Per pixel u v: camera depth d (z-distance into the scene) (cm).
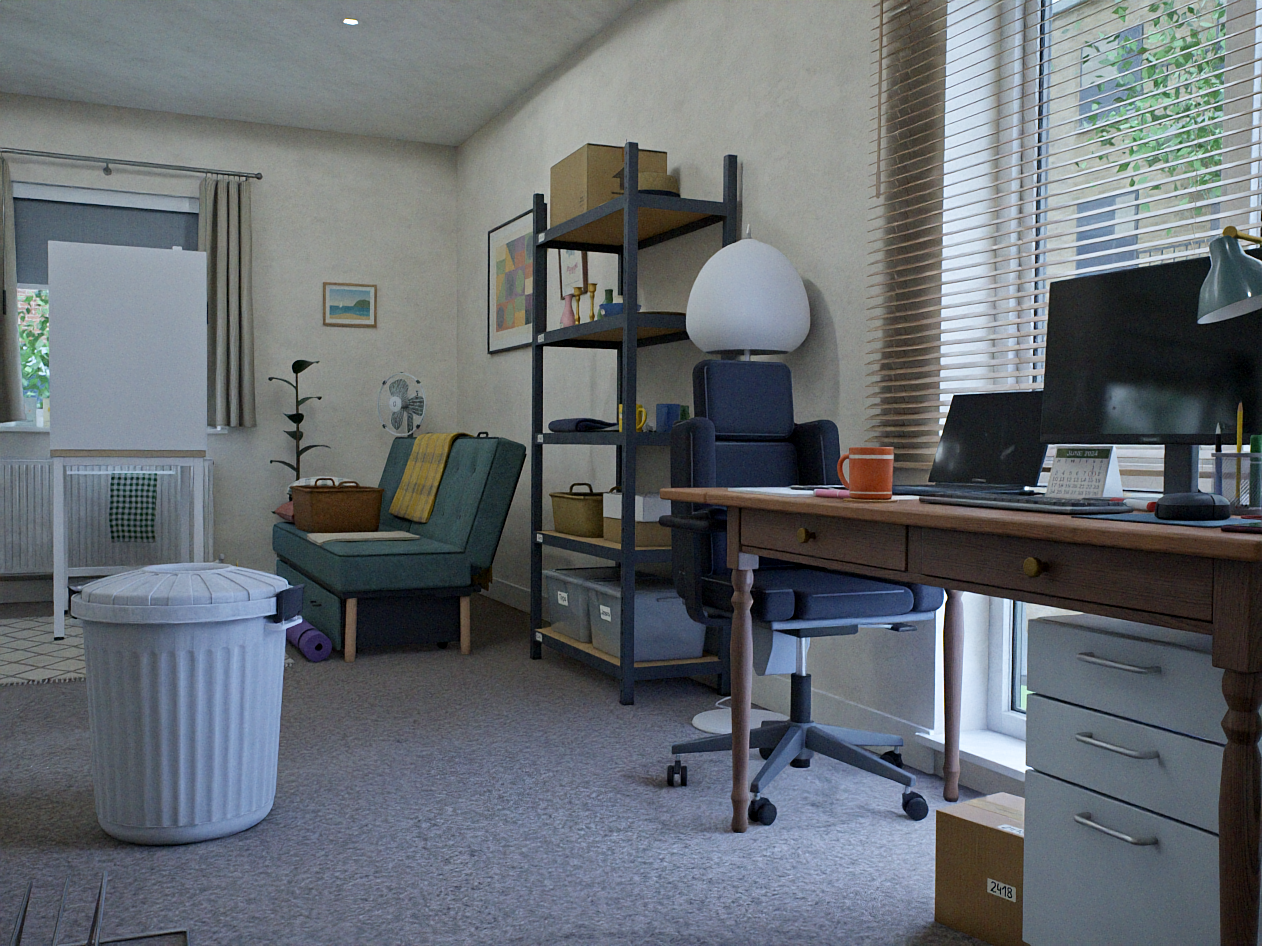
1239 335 195.5
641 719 362.3
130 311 498.6
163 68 559.2
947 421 274.9
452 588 465.8
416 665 446.4
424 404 651.3
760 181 383.2
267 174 655.0
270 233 656.7
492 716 364.6
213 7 479.7
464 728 349.1
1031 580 174.9
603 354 501.5
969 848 204.7
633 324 378.0
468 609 470.2
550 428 450.3
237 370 635.6
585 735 341.9
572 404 534.2
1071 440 227.7
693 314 345.1
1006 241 304.8
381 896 220.2
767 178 379.3
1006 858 198.6
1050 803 182.9
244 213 634.6
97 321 493.6
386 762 311.6
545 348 565.6
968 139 303.7
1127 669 164.7
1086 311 225.8
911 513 194.2
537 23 493.4
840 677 343.7
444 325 699.3
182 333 507.3
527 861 239.0
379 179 680.7
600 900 219.0
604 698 391.5
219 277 629.7
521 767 307.8
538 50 527.1
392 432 663.7
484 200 651.8
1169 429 207.2
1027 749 187.2
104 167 621.2
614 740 336.5
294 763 310.0
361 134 674.4
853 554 215.7
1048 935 183.5
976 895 203.6
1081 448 232.7
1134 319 215.3
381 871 232.9
